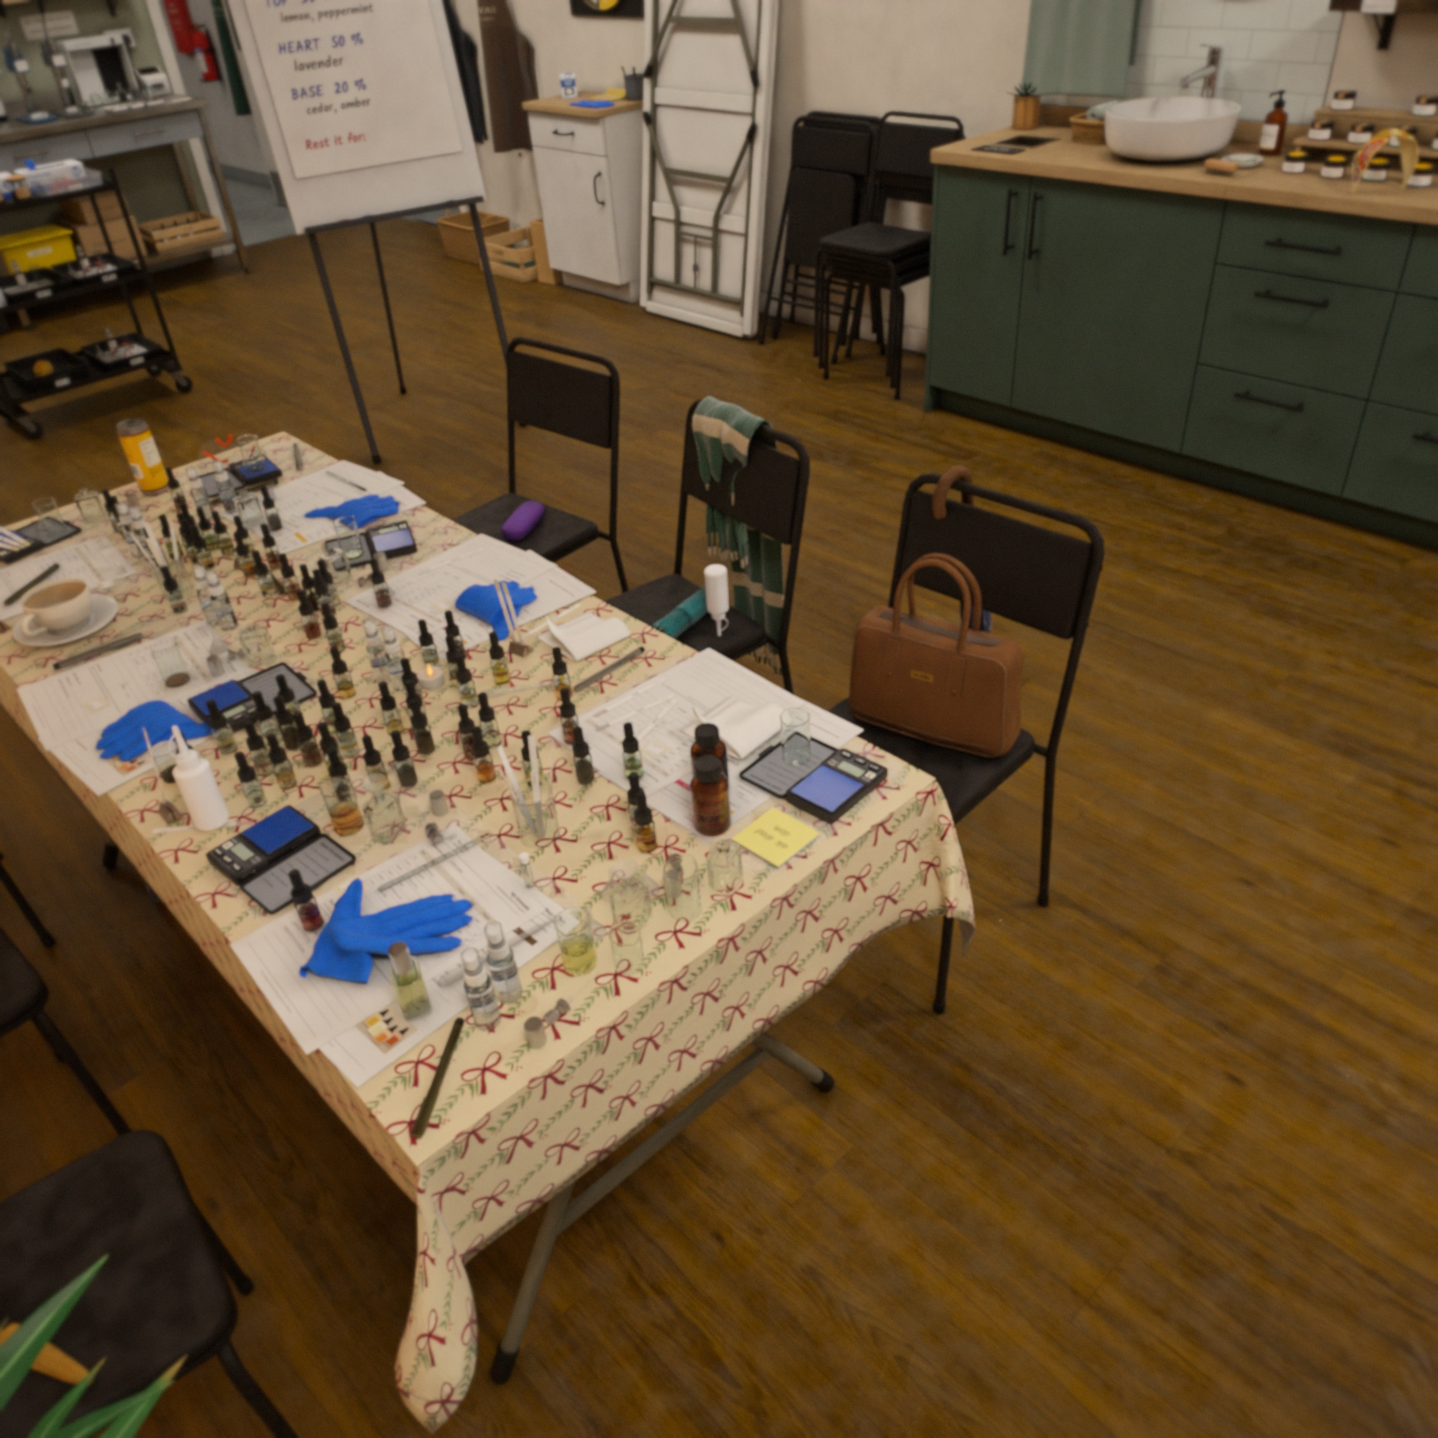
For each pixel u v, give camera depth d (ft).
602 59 18.028
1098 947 7.246
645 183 17.391
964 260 12.943
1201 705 9.163
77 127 19.100
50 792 9.289
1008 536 6.408
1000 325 12.978
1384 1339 5.274
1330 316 10.409
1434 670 9.321
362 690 5.732
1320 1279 5.510
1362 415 10.590
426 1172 3.628
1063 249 12.012
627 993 4.065
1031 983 7.054
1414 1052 6.477
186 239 21.313
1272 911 7.385
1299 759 8.557
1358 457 10.777
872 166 14.868
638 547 11.966
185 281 21.836
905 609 10.628
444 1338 3.665
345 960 4.230
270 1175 6.352
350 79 12.674
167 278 22.108
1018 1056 6.637
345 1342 5.589
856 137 14.854
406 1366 3.672
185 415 16.028
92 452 15.155
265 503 7.124
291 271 21.889
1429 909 7.308
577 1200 5.249
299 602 6.497
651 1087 4.321
